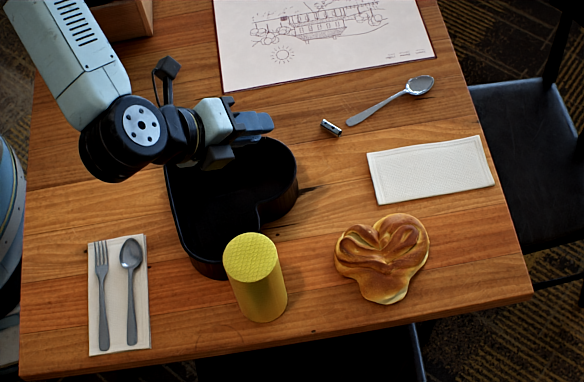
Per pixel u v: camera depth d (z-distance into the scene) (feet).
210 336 3.773
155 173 4.332
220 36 4.834
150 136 2.666
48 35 2.571
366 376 4.486
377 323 3.723
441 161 4.149
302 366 4.565
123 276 3.988
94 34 2.668
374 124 4.346
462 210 3.991
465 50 7.695
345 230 4.006
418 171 4.132
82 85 2.583
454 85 4.435
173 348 3.758
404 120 4.338
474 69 7.551
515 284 3.734
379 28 4.726
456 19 7.936
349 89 4.499
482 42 7.730
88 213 4.239
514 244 3.851
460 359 6.004
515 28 7.791
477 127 4.260
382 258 3.738
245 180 4.235
